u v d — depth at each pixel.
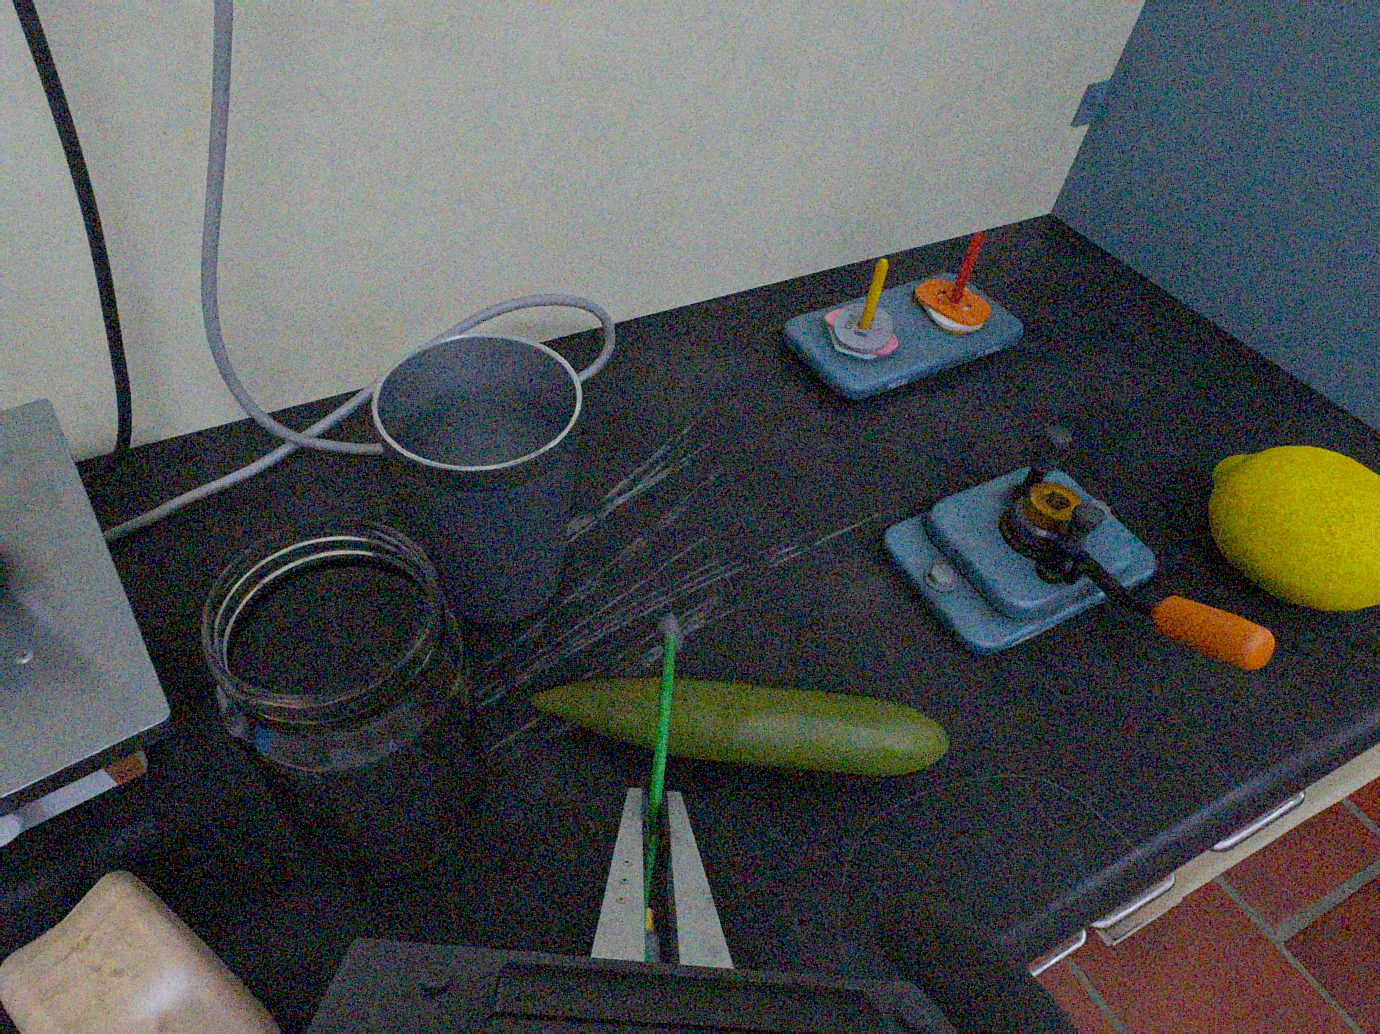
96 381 0.445
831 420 0.530
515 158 0.466
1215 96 0.577
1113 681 0.418
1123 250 0.668
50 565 0.314
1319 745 0.402
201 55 0.368
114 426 0.467
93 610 0.303
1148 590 0.456
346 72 0.398
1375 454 0.539
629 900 0.229
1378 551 0.401
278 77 0.387
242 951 0.318
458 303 0.514
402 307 0.498
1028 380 0.568
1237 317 0.608
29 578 0.310
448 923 0.328
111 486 0.461
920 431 0.528
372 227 0.456
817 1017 0.146
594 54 0.446
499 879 0.340
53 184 0.376
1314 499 0.415
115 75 0.359
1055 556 0.415
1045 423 0.540
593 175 0.495
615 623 0.423
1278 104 0.547
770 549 0.459
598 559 0.448
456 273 0.499
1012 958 0.062
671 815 0.276
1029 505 0.426
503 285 0.519
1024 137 0.638
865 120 0.558
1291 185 0.554
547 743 0.379
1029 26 0.567
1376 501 0.407
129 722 0.276
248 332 0.465
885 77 0.542
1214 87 0.576
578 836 0.353
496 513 0.343
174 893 0.329
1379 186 0.515
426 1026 0.157
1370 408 0.553
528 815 0.358
